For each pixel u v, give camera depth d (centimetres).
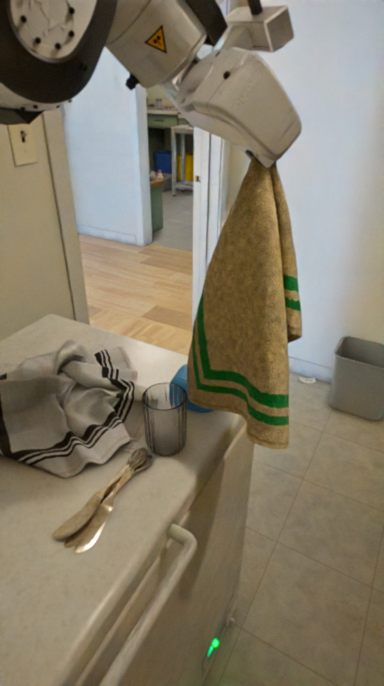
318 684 115.5
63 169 111.5
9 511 59.1
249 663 119.1
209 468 68.0
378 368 184.1
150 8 33.7
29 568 52.5
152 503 60.2
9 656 44.9
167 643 74.3
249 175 49.2
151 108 580.4
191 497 64.0
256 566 141.6
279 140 37.5
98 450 67.7
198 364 65.5
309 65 166.1
